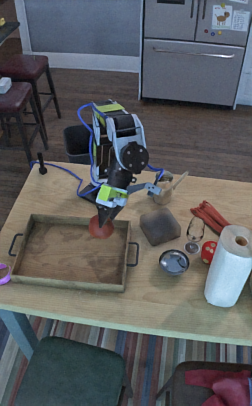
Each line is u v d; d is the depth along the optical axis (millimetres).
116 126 849
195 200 1402
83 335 1928
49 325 1776
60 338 1290
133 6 3566
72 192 1432
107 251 1224
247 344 1022
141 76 3502
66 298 1105
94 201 1376
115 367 1213
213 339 1026
